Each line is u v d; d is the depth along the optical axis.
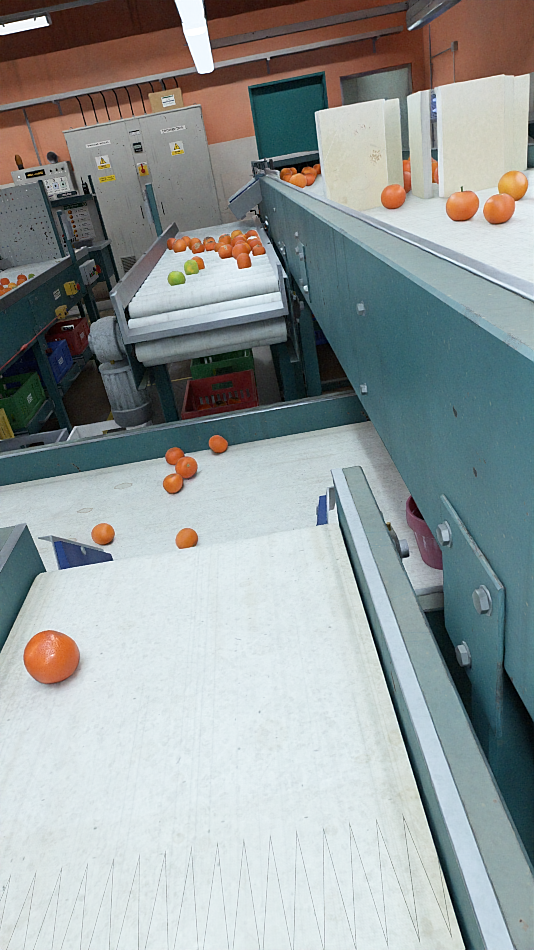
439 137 1.265
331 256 0.882
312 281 1.218
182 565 0.773
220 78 7.328
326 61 7.303
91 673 0.630
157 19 10.483
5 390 3.261
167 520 1.511
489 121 1.270
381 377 0.659
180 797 0.489
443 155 1.273
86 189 6.323
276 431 1.831
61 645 0.610
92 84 7.290
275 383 2.971
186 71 7.086
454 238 0.866
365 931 0.385
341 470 0.791
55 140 7.543
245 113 7.512
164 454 1.848
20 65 7.166
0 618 0.705
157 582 0.750
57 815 0.493
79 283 4.157
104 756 0.536
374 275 0.601
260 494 1.547
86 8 10.362
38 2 10.291
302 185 2.351
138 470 1.797
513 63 5.182
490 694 0.432
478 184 1.320
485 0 5.492
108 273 6.479
